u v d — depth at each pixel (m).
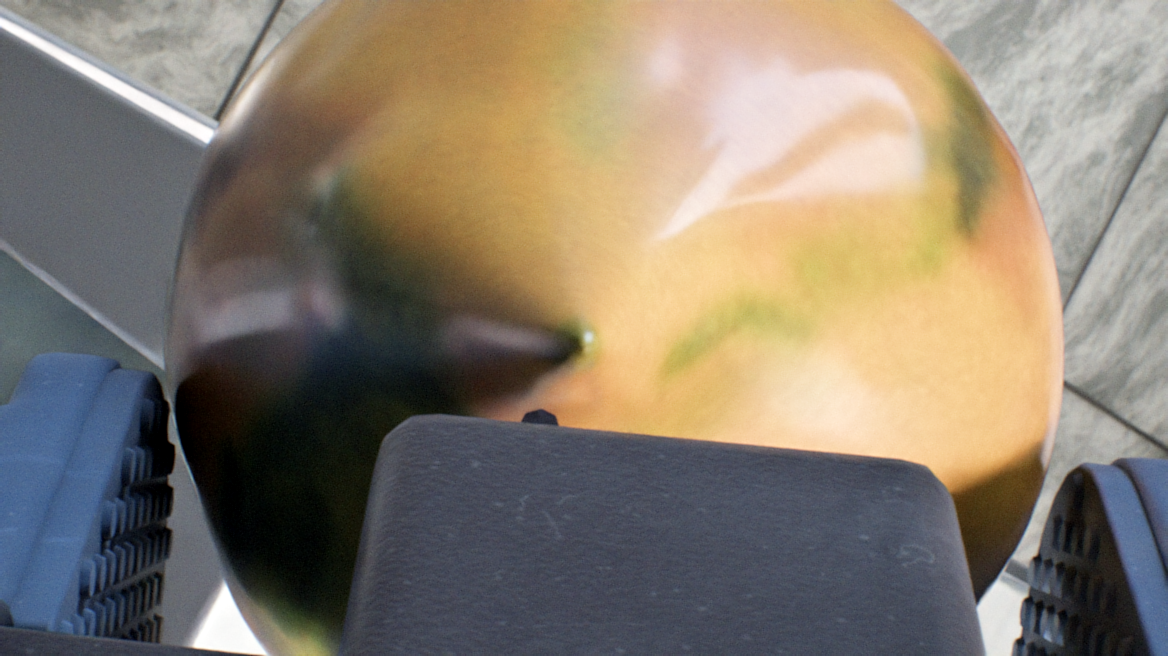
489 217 0.179
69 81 0.339
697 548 0.131
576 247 0.175
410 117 0.190
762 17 0.201
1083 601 0.204
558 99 0.189
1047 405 0.210
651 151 0.187
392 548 0.128
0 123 0.348
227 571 0.215
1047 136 1.722
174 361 0.214
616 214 0.180
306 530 0.197
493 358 0.173
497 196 0.180
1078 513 0.210
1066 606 0.211
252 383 0.200
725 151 0.190
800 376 0.190
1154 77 1.768
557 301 0.168
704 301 0.182
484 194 0.181
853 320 0.192
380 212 0.184
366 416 0.187
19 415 0.196
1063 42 1.703
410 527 0.130
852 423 0.193
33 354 0.760
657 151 0.187
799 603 0.127
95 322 0.769
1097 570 0.201
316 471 0.194
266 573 0.205
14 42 0.355
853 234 0.194
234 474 0.205
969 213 0.202
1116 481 0.205
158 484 0.218
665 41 0.195
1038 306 0.208
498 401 0.175
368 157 0.188
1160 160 1.799
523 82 0.190
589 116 0.188
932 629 0.126
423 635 0.121
